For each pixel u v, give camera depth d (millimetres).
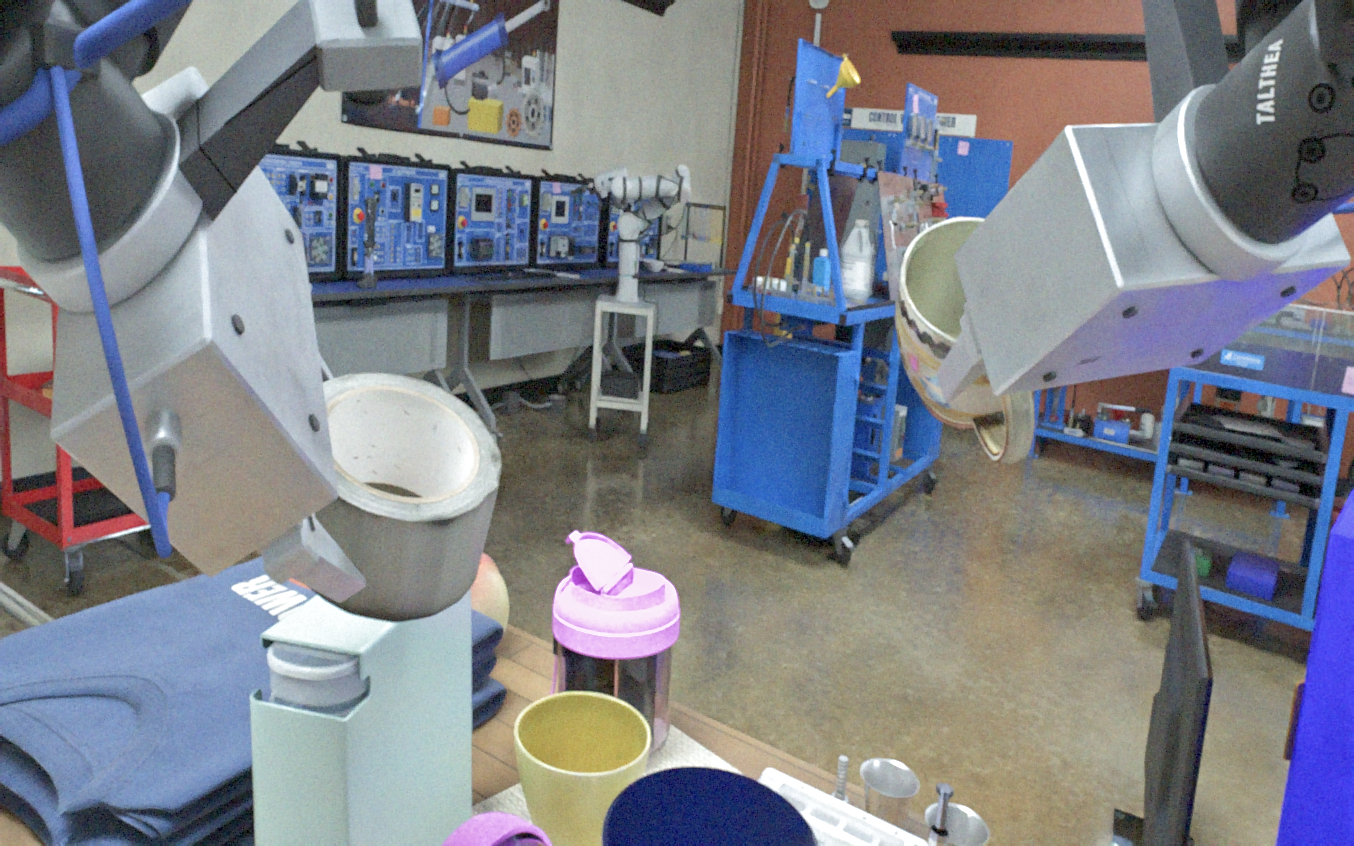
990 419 514
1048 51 7198
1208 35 377
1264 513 5791
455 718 643
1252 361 3701
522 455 5248
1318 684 1012
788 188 8520
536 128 6260
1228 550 4334
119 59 308
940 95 7700
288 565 365
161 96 371
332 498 360
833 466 3995
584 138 6730
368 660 522
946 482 5671
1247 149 333
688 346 7825
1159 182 364
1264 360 3678
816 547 4376
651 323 5571
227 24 4286
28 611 1030
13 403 3726
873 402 4780
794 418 4263
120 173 301
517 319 5584
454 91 5568
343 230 4593
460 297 5395
